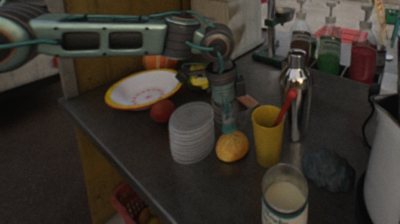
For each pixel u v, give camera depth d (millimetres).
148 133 559
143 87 748
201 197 406
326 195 408
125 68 845
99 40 374
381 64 874
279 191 372
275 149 454
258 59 968
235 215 377
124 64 841
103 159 802
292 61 505
